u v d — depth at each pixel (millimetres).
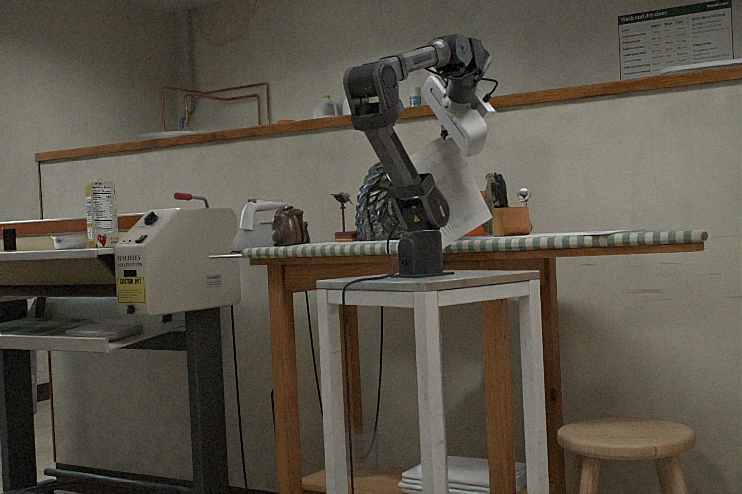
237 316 3103
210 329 2940
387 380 2808
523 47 5272
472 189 2146
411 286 1699
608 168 2429
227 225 2944
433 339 1686
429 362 1679
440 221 1860
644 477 2413
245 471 3051
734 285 2278
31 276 3127
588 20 5070
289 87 6135
